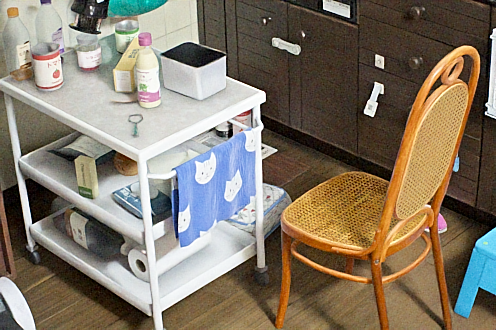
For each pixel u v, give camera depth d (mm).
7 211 3524
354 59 3419
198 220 2744
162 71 2958
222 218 2815
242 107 2788
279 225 3411
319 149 3792
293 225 2750
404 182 2507
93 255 3119
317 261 3240
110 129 2682
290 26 3567
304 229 2732
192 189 2692
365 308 3037
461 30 3067
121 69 2821
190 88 2793
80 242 3137
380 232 2574
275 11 3595
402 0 3180
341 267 3210
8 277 3096
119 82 2841
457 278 3141
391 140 3443
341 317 3007
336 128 3609
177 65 2788
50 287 3161
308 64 3584
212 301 3087
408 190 2553
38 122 3534
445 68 2347
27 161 3092
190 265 3065
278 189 3370
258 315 3026
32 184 3603
